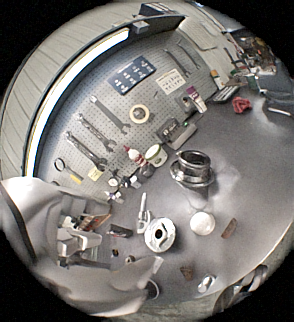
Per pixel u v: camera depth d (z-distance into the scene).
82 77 0.308
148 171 0.493
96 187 0.641
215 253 0.115
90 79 0.346
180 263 0.145
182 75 0.468
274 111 0.120
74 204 0.065
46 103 0.191
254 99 0.229
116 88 0.415
